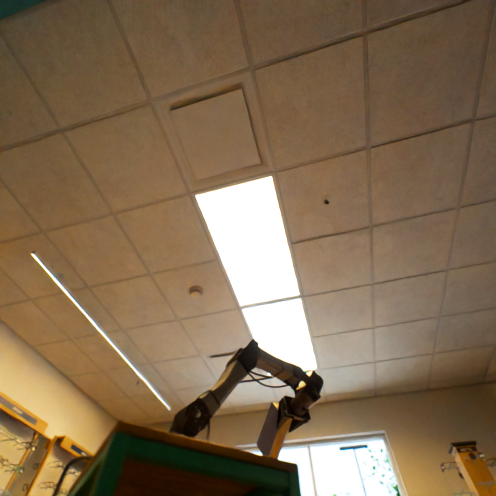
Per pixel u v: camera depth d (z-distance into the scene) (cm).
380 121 172.9
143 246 228.4
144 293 258.8
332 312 271.3
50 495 289.6
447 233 218.9
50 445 302.0
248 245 227.3
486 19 144.6
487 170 189.9
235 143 181.0
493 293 255.0
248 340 297.1
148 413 392.0
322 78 160.1
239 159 186.9
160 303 266.2
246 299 262.6
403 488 291.4
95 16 145.2
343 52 153.0
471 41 149.9
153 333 291.8
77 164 189.9
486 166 188.4
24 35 150.0
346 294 257.4
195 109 169.8
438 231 217.9
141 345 303.6
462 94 164.2
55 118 174.0
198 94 166.4
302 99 166.3
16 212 211.5
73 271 244.3
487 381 338.2
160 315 275.8
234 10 143.3
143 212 210.5
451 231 217.8
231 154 185.1
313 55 153.9
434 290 253.6
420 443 310.8
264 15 144.4
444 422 319.9
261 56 154.4
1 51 154.1
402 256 232.1
